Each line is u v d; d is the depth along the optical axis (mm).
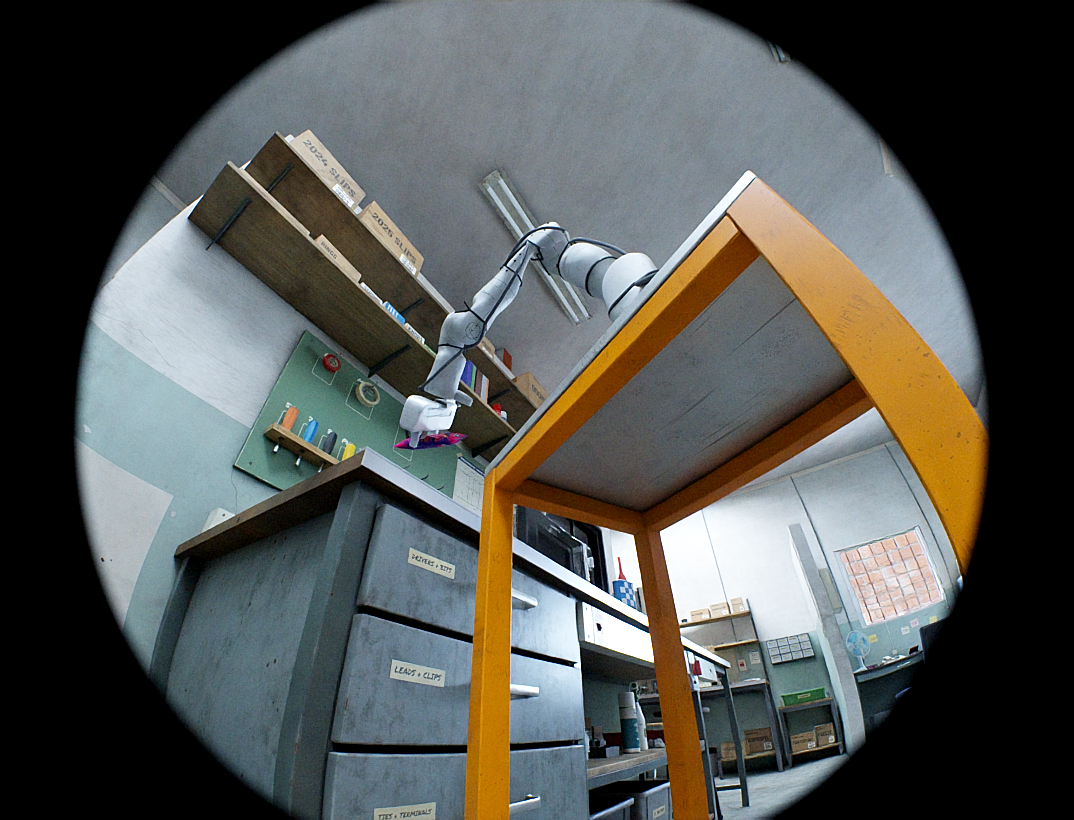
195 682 606
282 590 595
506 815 319
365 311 1457
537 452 469
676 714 473
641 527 636
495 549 477
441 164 2220
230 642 604
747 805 1955
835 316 183
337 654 437
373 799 378
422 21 1637
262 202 1120
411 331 1624
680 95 1928
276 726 439
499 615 433
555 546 1376
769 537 4737
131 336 897
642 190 2349
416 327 1925
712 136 2086
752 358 397
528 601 728
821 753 3241
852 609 3834
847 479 4552
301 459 1245
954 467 121
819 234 203
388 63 1789
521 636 727
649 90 1917
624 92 1930
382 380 1731
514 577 777
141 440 862
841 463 4688
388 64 1793
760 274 323
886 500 4175
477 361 2101
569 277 828
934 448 130
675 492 609
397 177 2266
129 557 403
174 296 1037
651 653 1312
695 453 528
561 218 2492
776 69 1753
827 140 2028
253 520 674
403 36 1688
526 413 2432
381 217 1675
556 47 1765
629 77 1871
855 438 4375
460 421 1961
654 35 1698
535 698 693
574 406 406
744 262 283
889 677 3235
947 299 2822
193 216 1123
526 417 2462
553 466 548
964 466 117
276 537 703
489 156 2194
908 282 2749
